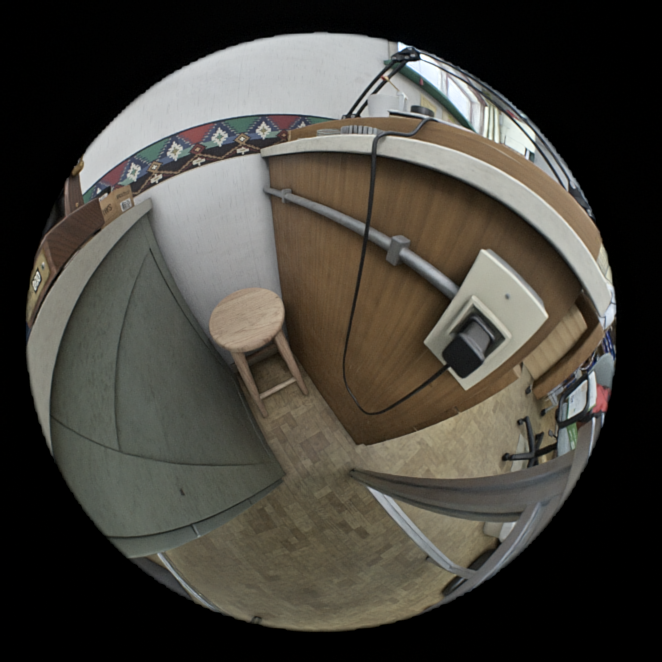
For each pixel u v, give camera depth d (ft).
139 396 0.419
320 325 1.666
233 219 1.386
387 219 0.608
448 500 0.376
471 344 0.305
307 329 2.040
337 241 0.941
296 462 2.211
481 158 0.248
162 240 1.075
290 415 2.642
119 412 0.274
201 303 1.788
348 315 1.184
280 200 1.267
